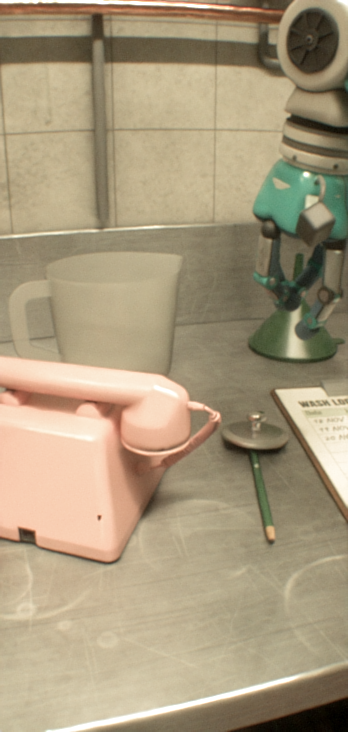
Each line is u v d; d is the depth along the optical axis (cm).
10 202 74.5
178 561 40.4
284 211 39.1
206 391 66.5
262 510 45.1
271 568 39.6
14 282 78.4
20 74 67.7
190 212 81.5
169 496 47.8
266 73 75.3
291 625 34.7
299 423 58.3
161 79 72.4
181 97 74.1
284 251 86.8
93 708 29.2
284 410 61.4
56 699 29.7
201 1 69.0
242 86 75.4
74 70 69.2
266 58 73.2
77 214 77.6
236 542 42.3
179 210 81.0
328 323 89.1
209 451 54.4
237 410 62.1
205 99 75.0
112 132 73.9
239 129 77.9
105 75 70.4
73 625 34.8
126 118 73.6
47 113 70.7
